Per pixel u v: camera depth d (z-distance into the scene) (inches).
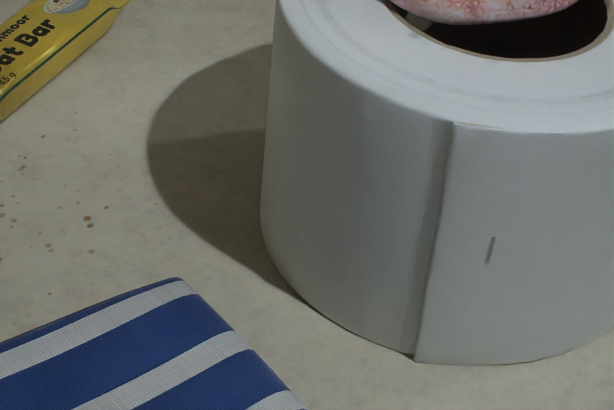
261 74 25.34
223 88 24.93
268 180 21.17
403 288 19.62
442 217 18.57
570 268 19.34
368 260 19.63
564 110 18.00
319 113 18.97
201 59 25.56
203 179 22.98
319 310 20.80
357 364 20.11
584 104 18.13
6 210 22.03
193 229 22.04
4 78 23.36
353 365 20.09
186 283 20.56
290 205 20.44
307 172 19.72
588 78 18.57
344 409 19.44
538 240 18.83
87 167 22.99
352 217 19.39
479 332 19.82
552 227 18.72
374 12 19.35
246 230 22.11
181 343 19.54
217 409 18.66
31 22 24.62
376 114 18.20
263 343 20.29
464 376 20.09
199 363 19.28
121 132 23.76
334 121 18.78
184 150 23.51
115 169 23.00
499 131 17.65
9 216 21.93
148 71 25.15
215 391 18.90
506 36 22.06
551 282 19.40
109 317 19.82
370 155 18.62
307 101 19.12
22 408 18.50
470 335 19.85
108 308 19.95
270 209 21.25
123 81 24.87
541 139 17.74
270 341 20.33
